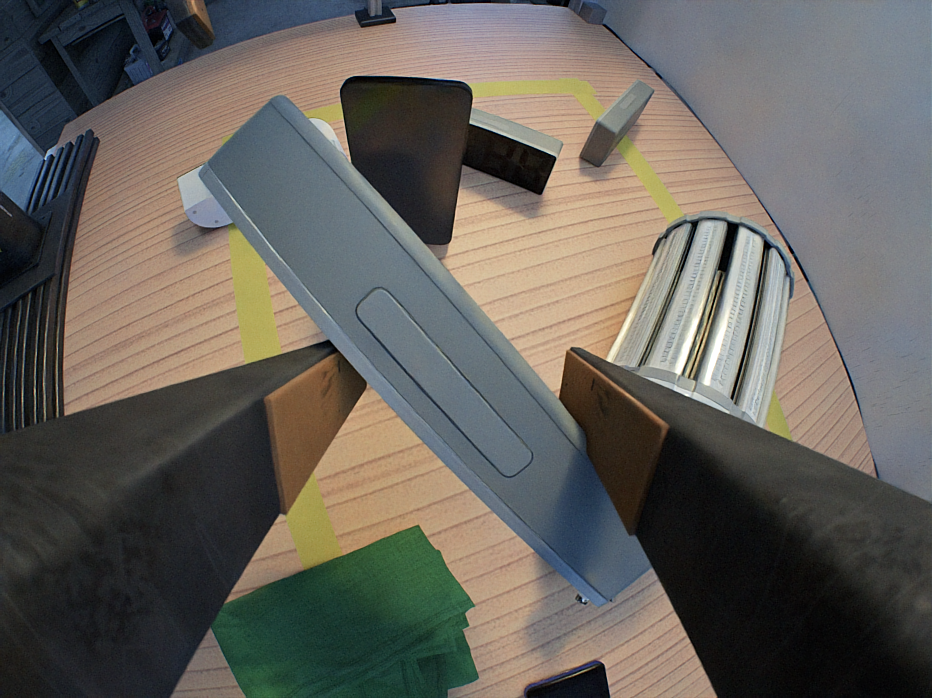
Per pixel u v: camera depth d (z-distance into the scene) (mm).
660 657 254
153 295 298
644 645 257
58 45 727
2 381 216
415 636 237
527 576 269
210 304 303
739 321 204
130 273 301
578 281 350
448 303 76
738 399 190
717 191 428
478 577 265
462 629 247
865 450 343
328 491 272
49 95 852
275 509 53
